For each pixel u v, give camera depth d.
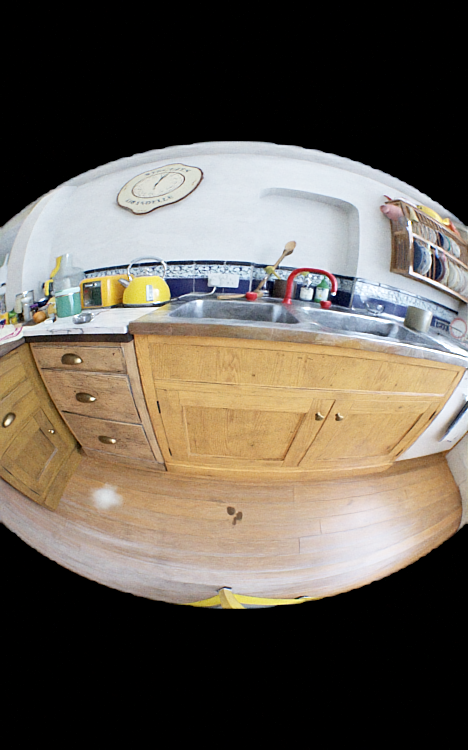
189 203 0.779
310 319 0.658
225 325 0.531
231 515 0.789
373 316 0.977
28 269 0.776
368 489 0.891
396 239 0.774
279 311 0.921
